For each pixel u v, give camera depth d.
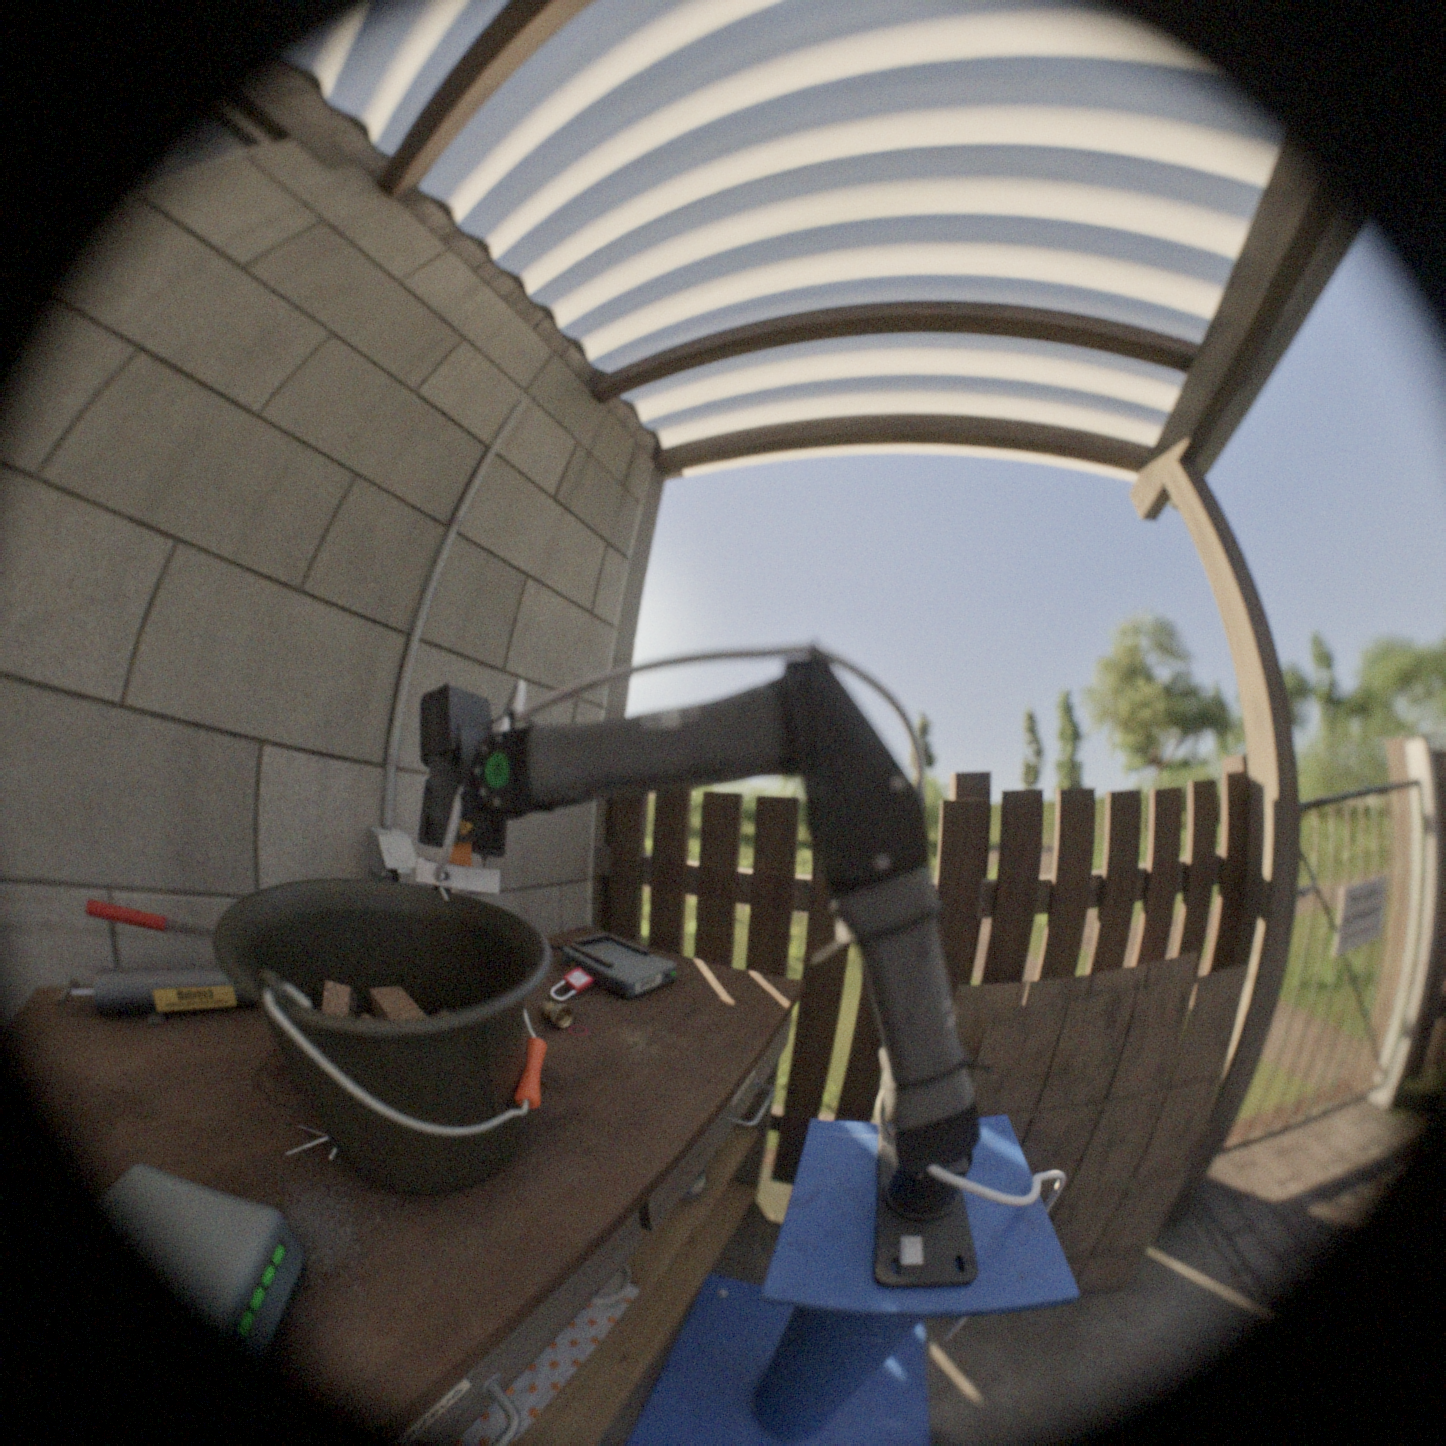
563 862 0.936
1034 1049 0.384
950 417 0.908
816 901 0.784
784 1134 0.637
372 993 0.228
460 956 0.329
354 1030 0.094
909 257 0.450
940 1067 0.155
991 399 0.825
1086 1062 0.320
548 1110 0.252
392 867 0.434
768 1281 0.072
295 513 0.306
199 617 0.181
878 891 0.188
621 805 1.023
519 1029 0.230
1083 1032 0.351
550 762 0.242
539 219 0.356
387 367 0.363
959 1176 0.119
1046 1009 0.408
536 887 0.848
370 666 0.495
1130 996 0.331
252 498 0.222
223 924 0.086
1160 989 0.301
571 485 0.949
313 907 0.213
